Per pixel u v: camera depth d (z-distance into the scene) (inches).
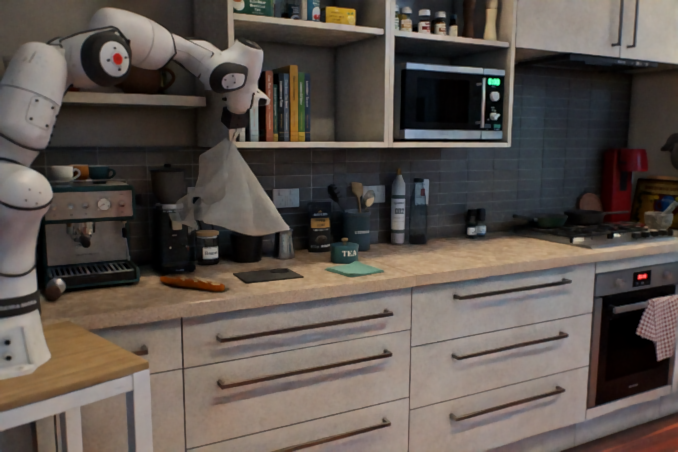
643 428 113.21
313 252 97.10
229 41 74.07
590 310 100.59
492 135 96.39
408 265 87.30
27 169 42.47
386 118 86.10
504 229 120.40
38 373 44.36
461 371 88.67
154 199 87.34
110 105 80.14
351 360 77.42
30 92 44.31
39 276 79.32
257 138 83.17
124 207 73.25
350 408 80.15
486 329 89.98
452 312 86.42
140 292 71.24
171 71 82.05
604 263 100.77
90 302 66.78
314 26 79.62
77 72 47.55
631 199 134.68
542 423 98.49
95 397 44.11
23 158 46.41
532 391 96.41
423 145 89.72
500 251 98.67
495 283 89.66
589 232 108.05
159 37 53.17
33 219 42.85
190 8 86.66
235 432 72.65
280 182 96.31
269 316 72.85
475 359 89.69
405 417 84.77
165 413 68.24
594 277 100.03
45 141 45.92
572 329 99.06
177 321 67.56
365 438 81.94
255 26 79.26
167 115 87.02
